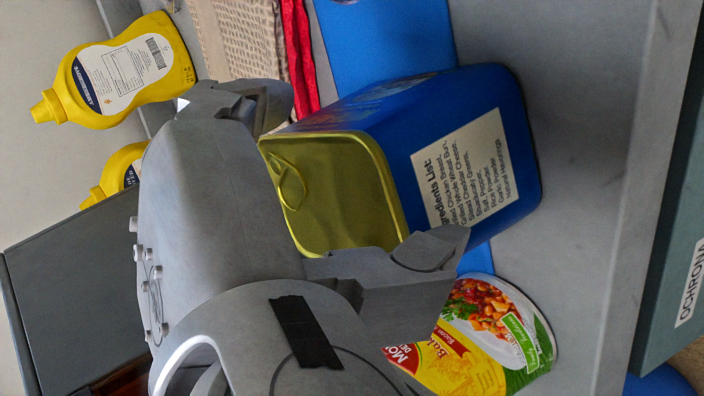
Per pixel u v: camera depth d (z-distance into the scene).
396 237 0.250
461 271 0.355
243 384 0.102
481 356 0.301
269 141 0.321
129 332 0.394
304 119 0.324
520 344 0.304
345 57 0.358
